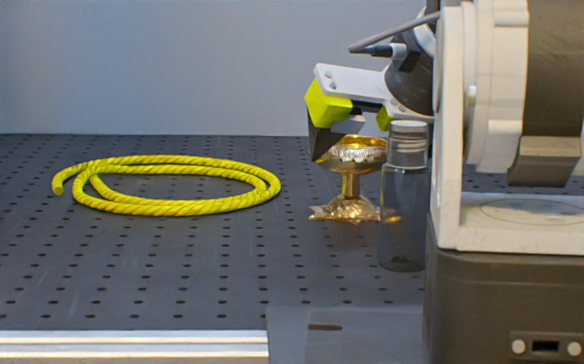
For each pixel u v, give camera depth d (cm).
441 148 38.2
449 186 37.6
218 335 49.3
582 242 37.7
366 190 94.0
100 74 118.3
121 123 119.7
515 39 36.7
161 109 119.6
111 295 64.1
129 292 64.7
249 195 88.1
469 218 39.4
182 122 120.0
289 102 120.2
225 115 120.1
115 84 118.6
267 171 101.4
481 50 36.8
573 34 36.6
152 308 61.9
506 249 38.0
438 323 38.6
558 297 37.2
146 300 63.3
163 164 103.7
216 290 65.4
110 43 117.6
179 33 117.8
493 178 100.2
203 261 71.5
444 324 38.3
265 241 76.8
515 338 37.5
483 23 37.0
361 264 71.5
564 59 36.5
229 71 119.0
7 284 65.8
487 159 39.2
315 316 47.8
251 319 60.4
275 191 90.3
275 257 72.8
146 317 60.4
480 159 39.5
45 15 116.5
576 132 37.4
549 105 36.9
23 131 119.2
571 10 36.9
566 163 38.0
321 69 73.4
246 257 72.7
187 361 47.2
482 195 43.3
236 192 92.3
